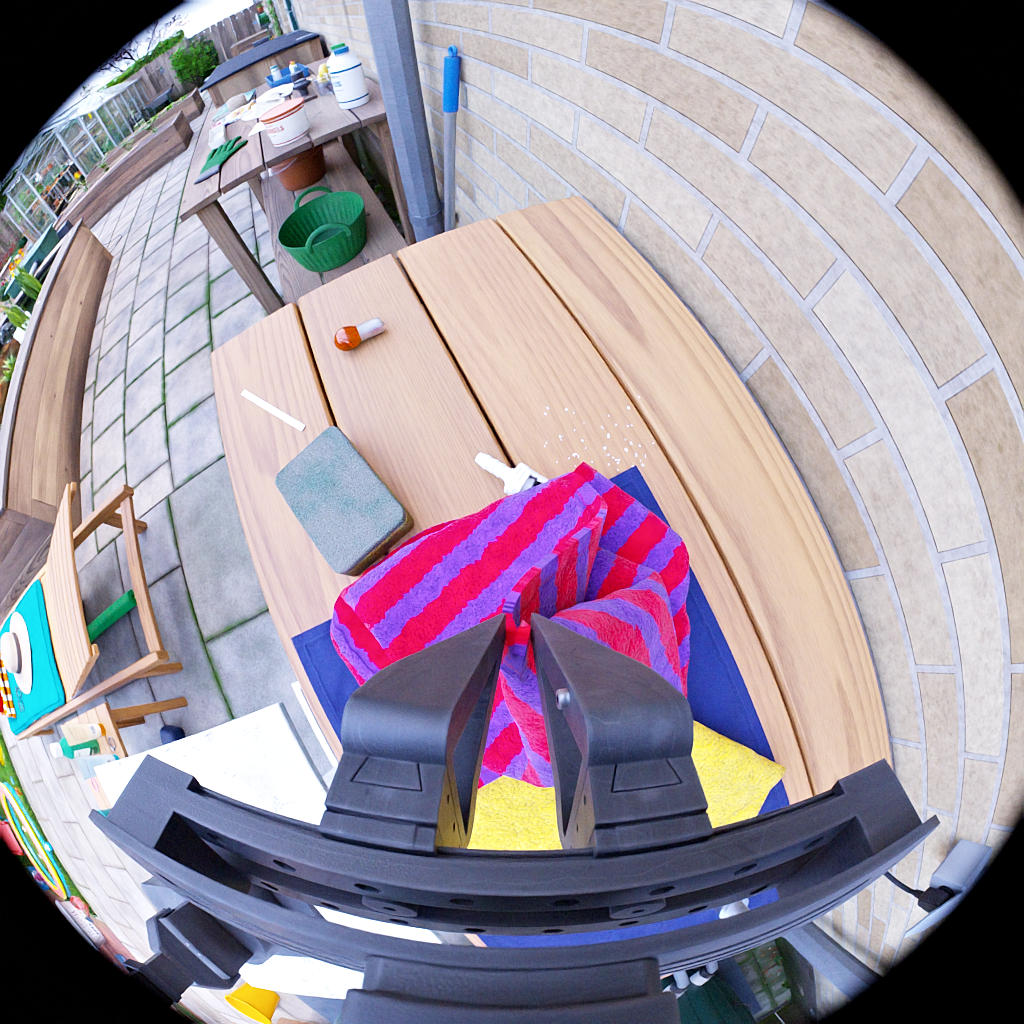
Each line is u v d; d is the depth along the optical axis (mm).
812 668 276
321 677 282
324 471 285
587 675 82
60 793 880
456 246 370
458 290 356
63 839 757
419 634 257
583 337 342
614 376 336
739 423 324
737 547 301
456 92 447
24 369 866
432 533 284
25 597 843
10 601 1035
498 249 368
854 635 280
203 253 1574
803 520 304
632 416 325
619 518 290
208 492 1261
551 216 380
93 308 1507
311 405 332
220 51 2762
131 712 799
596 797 56
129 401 1374
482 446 321
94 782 619
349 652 266
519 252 367
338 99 610
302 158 1122
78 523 1213
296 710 1102
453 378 334
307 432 327
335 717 275
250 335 353
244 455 324
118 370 1425
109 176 1634
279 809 297
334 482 283
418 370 337
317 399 333
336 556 271
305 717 1098
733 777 239
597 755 62
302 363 342
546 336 343
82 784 934
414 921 51
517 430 323
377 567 269
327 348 345
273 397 335
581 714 68
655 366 336
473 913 52
